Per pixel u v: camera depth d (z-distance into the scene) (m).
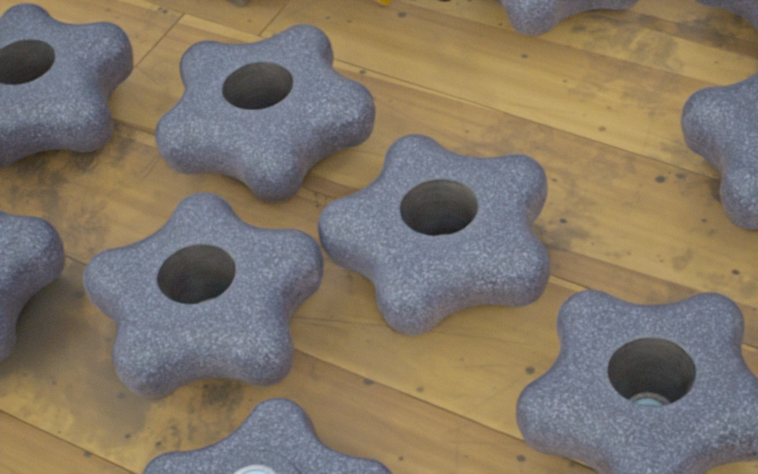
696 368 0.295
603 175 0.361
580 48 0.390
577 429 0.291
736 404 0.288
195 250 0.330
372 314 0.341
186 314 0.316
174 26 0.411
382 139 0.376
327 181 0.368
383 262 0.321
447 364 0.330
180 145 0.353
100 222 0.367
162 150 0.357
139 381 0.314
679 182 0.357
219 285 0.337
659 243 0.346
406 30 0.401
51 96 0.364
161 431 0.326
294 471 0.289
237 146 0.349
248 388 0.331
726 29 0.389
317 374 0.332
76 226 0.367
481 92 0.383
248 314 0.314
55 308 0.351
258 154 0.345
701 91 0.344
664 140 0.366
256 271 0.322
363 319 0.340
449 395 0.324
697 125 0.342
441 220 0.342
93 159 0.382
